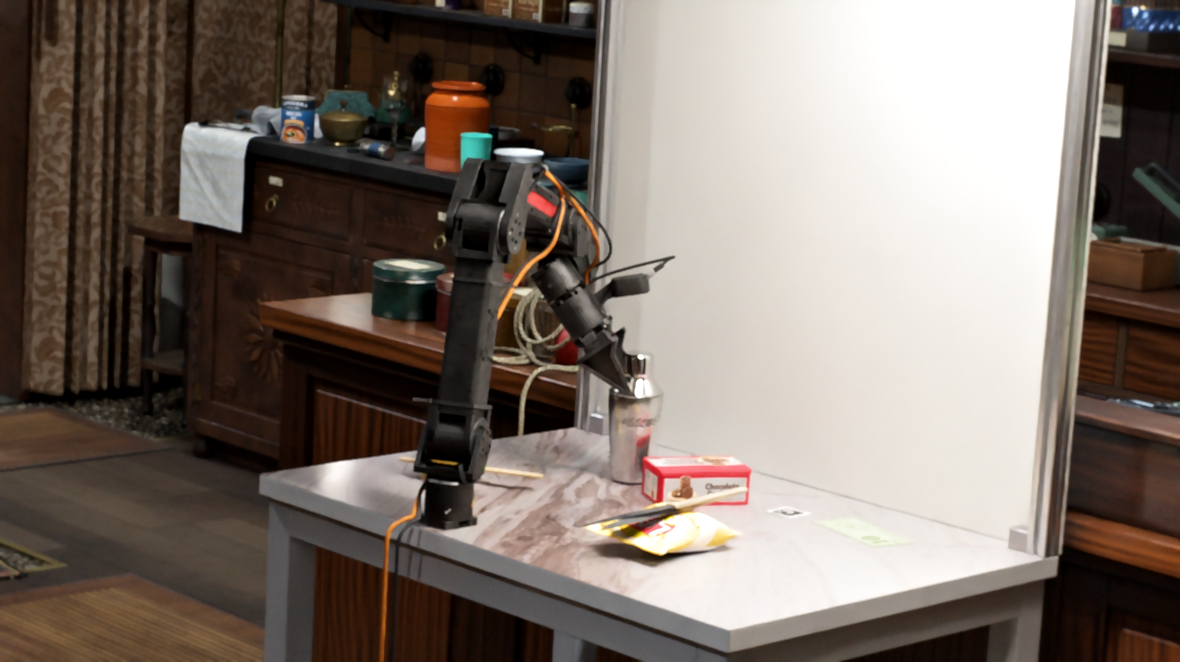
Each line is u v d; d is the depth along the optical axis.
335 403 4.665
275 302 4.739
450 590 3.439
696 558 3.384
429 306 4.654
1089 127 3.400
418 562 3.479
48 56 7.978
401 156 7.041
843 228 3.712
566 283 3.717
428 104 6.787
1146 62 5.577
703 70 3.871
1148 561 3.446
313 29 7.939
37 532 6.731
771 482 3.806
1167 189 5.674
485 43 7.376
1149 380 5.428
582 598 3.254
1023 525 3.531
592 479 3.763
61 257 8.045
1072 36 3.384
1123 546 3.472
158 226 7.929
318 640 4.753
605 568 3.314
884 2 3.629
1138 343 5.440
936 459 3.630
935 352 3.617
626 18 3.971
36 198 8.055
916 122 3.607
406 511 3.531
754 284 3.836
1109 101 5.935
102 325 8.203
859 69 3.669
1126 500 3.505
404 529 3.425
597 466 3.841
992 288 3.541
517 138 7.123
